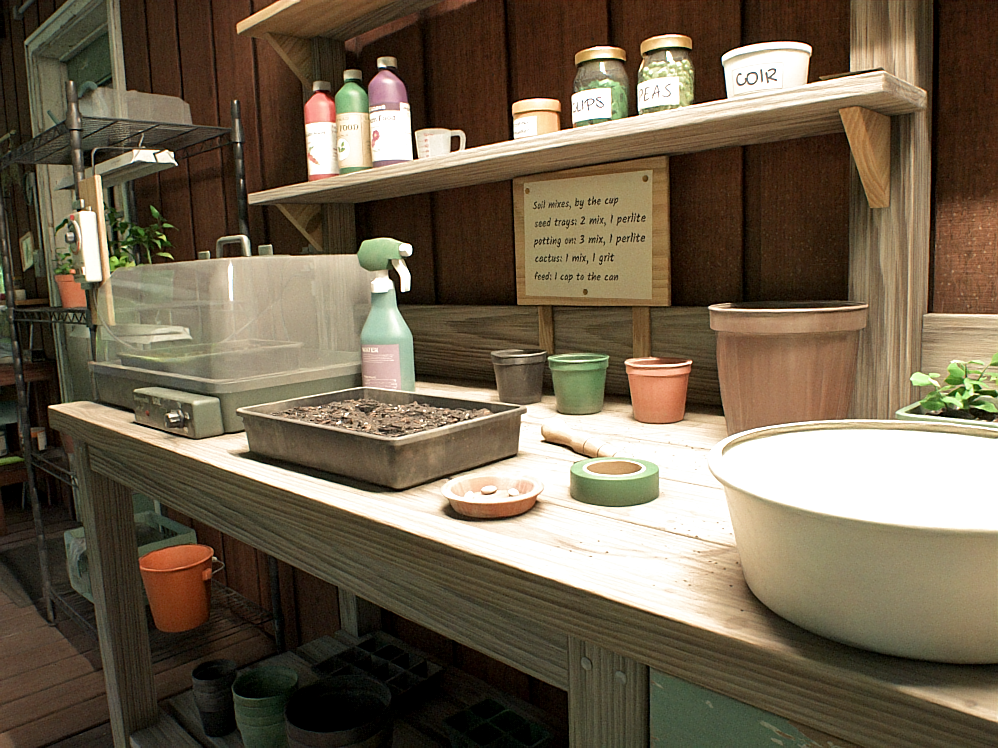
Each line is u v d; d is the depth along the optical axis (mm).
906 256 847
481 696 1499
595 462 719
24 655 2217
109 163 1972
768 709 417
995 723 335
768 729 431
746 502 433
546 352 1175
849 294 897
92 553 1369
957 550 353
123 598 1380
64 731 1826
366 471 755
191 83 2197
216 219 2187
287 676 1342
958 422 686
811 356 794
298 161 1851
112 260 1877
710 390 1096
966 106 863
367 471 753
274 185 1943
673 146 1020
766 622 438
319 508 723
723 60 877
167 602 2033
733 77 863
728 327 832
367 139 1411
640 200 1118
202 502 1000
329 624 2031
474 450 797
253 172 2006
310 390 1110
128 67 2504
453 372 1480
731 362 846
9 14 3413
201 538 2557
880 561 371
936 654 375
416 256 1584
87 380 3412
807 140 997
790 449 560
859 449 563
